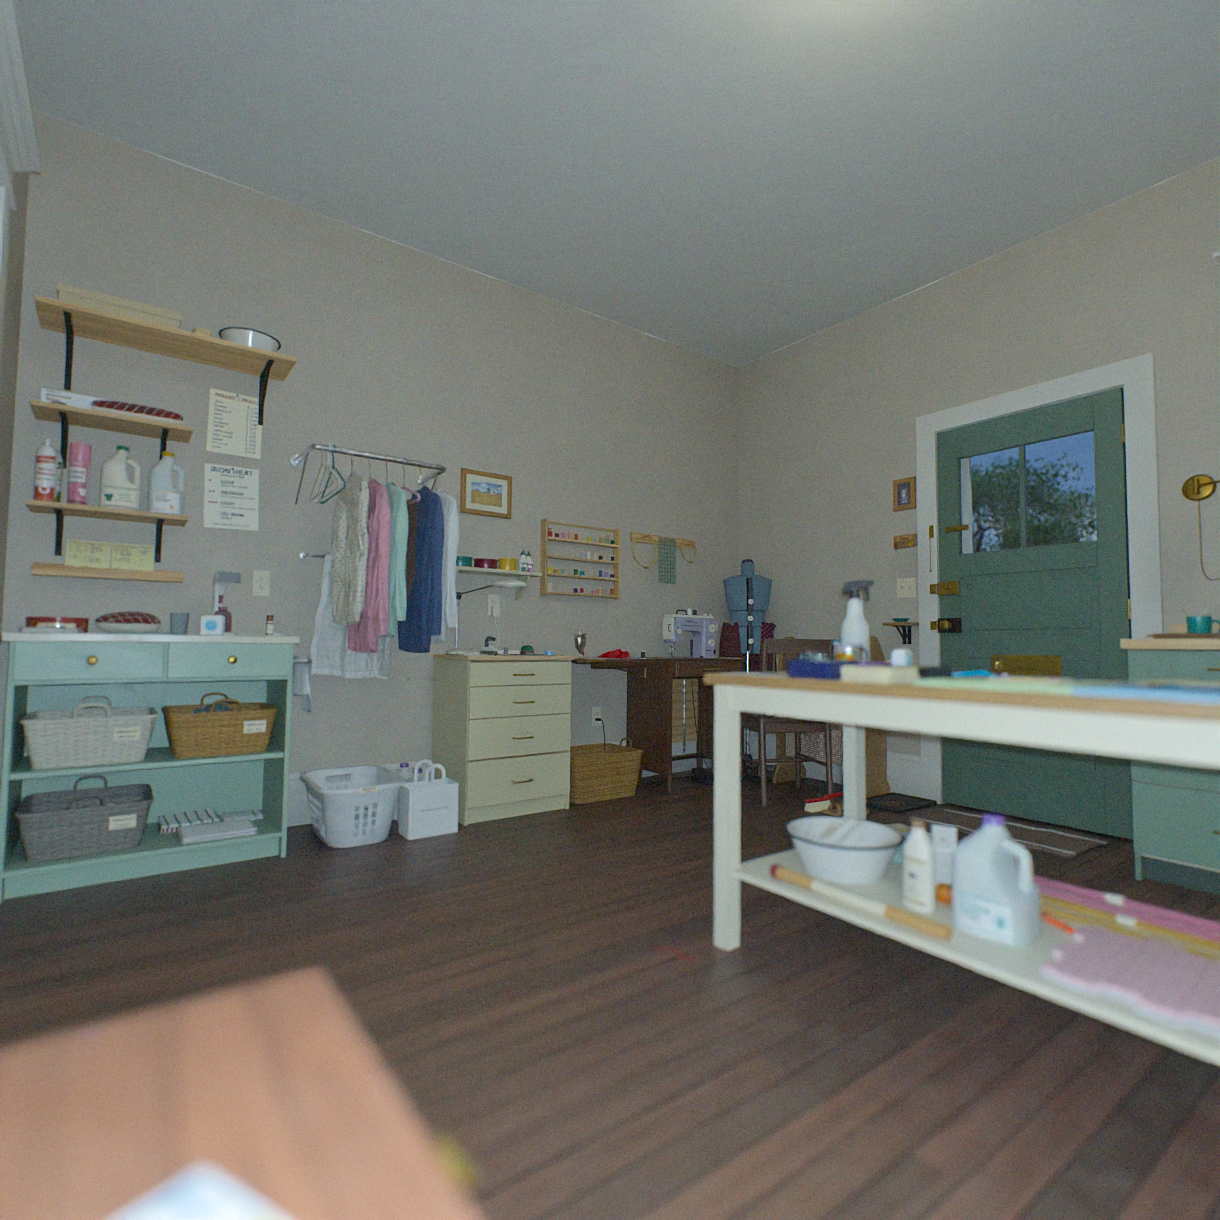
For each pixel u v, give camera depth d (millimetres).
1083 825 3080
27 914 2047
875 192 3047
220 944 1859
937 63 2370
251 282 3052
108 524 2708
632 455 4340
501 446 3778
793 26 2234
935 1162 1099
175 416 2690
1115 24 2215
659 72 2420
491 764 3166
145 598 2771
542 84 2477
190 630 2861
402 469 3435
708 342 4575
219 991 1610
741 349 4678
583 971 1726
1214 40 2270
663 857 2658
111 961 1754
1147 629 2917
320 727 3154
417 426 3491
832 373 4306
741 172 2927
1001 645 3397
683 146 2778
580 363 4123
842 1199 1023
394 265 3451
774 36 2272
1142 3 2142
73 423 2626
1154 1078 1320
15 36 1706
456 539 3016
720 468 4818
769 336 4477
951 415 3651
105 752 2337
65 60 2395
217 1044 568
